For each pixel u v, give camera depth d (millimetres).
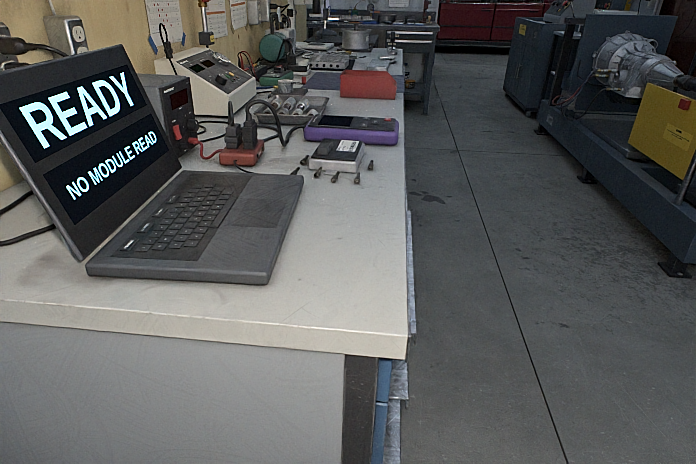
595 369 1675
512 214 2814
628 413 1504
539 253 2403
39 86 573
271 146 1081
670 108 2600
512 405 1522
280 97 1444
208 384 587
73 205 580
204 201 745
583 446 1392
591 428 1449
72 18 914
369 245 677
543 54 4666
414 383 1598
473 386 1591
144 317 535
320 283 588
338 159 932
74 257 632
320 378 559
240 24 2013
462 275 2205
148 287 573
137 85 788
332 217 756
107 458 686
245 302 550
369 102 1512
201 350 560
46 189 545
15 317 558
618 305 2019
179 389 597
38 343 587
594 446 1393
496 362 1696
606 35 3534
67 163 587
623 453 1374
